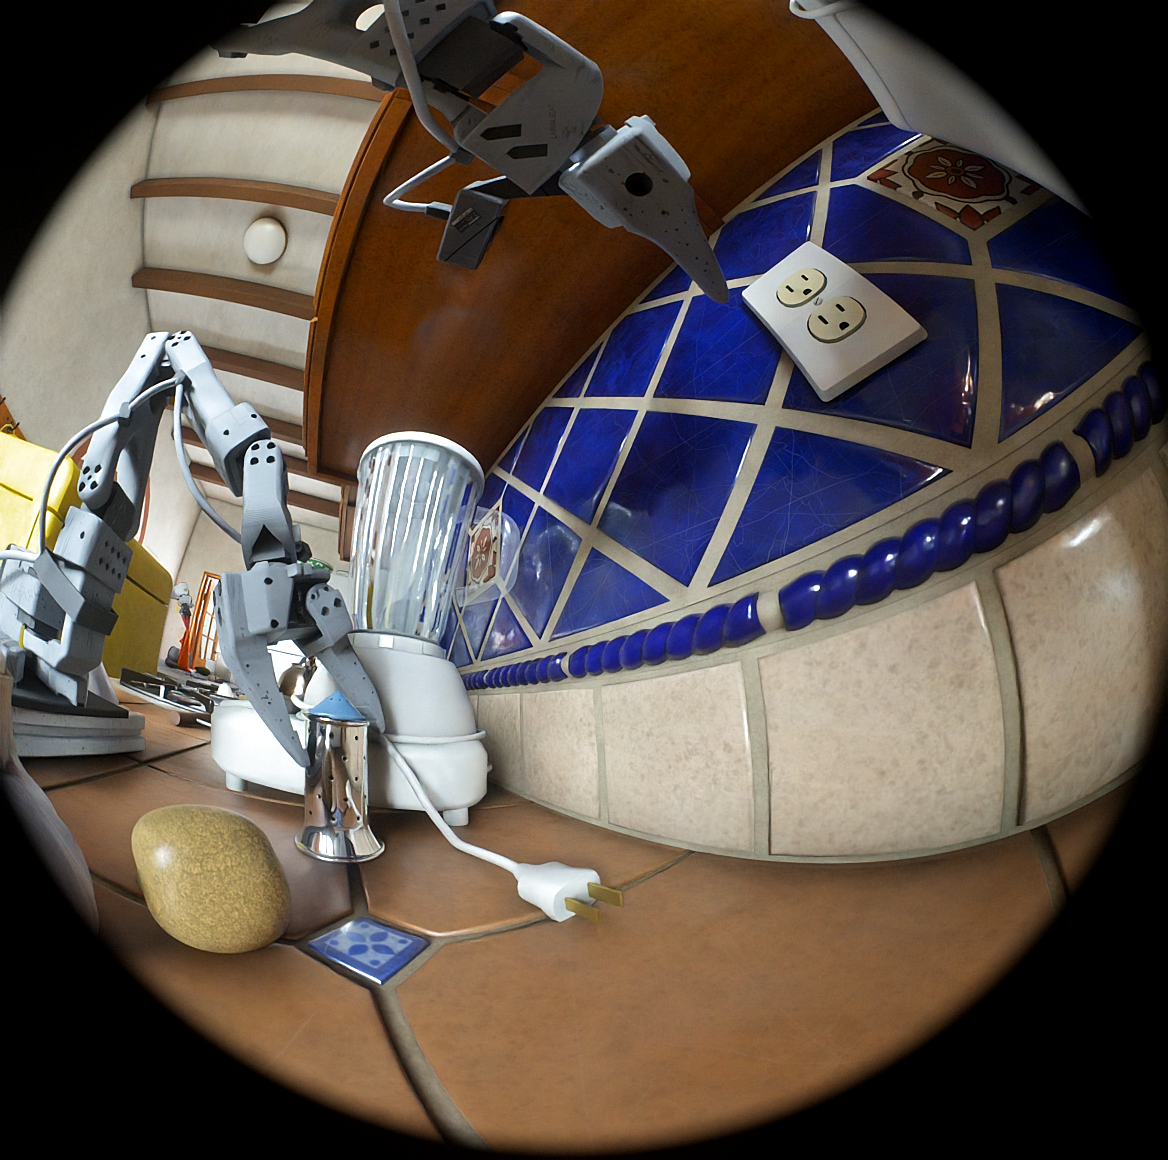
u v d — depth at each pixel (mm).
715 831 122
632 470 246
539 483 374
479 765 205
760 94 81
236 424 130
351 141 614
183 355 105
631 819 164
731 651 154
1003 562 57
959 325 66
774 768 114
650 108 119
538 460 392
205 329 1192
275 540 143
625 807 171
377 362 347
